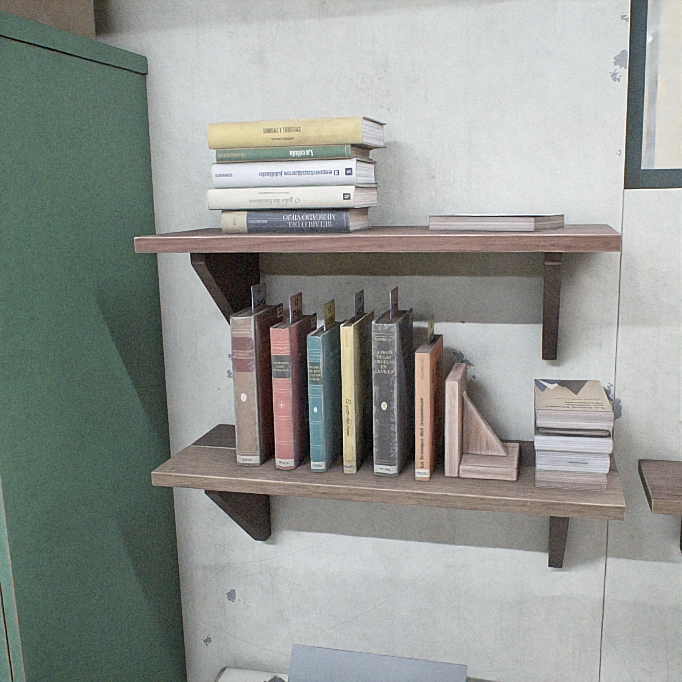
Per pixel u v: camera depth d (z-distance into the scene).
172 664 1.494
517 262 1.246
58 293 1.112
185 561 1.506
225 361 1.403
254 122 1.099
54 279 1.102
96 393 1.215
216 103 1.315
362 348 1.177
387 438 1.130
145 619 1.386
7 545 1.019
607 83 1.163
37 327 1.067
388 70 1.237
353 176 1.079
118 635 1.296
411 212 1.271
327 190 1.085
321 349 1.129
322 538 1.425
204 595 1.511
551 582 1.335
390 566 1.403
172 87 1.329
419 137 1.245
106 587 1.256
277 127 1.088
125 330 1.295
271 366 1.237
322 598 1.449
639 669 1.327
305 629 1.471
